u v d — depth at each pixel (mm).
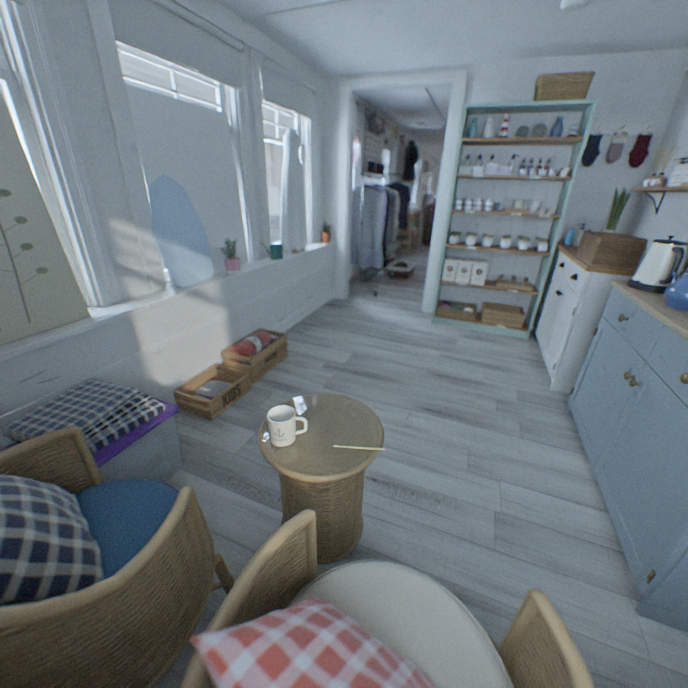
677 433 998
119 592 549
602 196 2606
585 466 1591
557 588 1088
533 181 2720
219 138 2092
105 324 1432
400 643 611
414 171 6123
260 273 2485
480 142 2590
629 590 1085
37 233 1241
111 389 1298
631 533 1120
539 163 2657
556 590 1083
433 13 1863
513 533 1266
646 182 2198
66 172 1313
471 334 3036
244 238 2444
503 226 2934
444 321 3211
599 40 2089
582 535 1263
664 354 1125
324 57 2564
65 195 1339
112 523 810
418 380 2276
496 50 2319
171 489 930
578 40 2105
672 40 2028
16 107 1182
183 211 1868
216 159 2092
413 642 612
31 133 1237
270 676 369
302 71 2679
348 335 2934
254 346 2274
